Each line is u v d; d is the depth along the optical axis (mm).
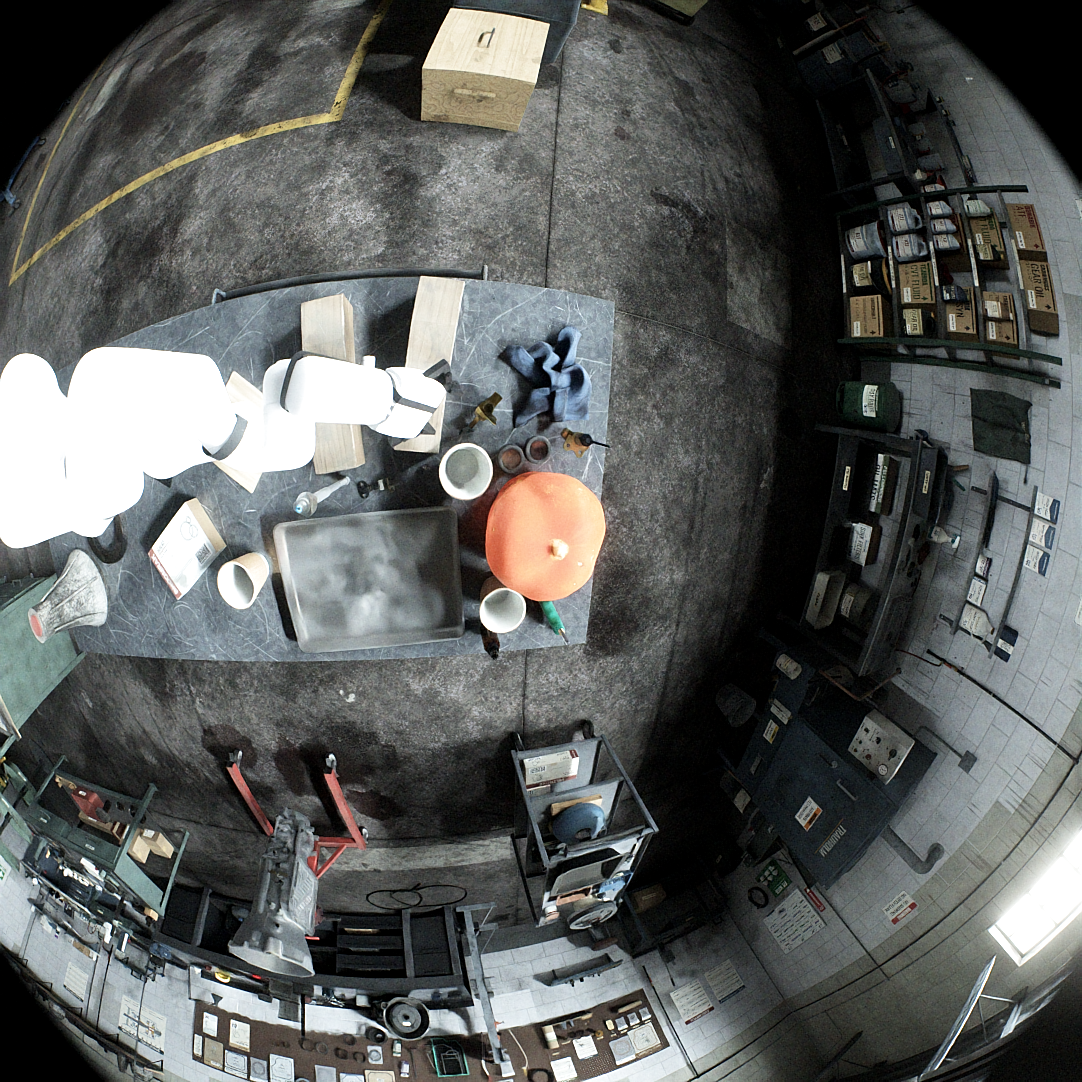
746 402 1869
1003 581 1077
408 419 507
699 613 2284
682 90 1001
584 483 861
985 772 995
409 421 512
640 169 1234
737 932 3063
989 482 1054
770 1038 1505
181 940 1403
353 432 612
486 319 675
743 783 2591
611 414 1688
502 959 2976
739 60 835
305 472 672
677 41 767
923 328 1209
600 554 1926
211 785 1696
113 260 540
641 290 1501
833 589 2294
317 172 872
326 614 785
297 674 1664
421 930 2550
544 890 1500
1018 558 952
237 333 515
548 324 711
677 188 1311
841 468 1950
